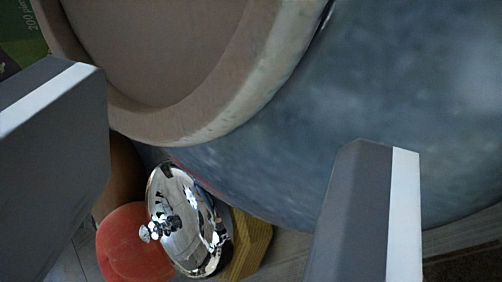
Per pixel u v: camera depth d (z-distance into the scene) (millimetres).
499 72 110
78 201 70
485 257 1285
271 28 107
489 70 111
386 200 51
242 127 147
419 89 117
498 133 120
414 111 121
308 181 152
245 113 129
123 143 525
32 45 480
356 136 132
